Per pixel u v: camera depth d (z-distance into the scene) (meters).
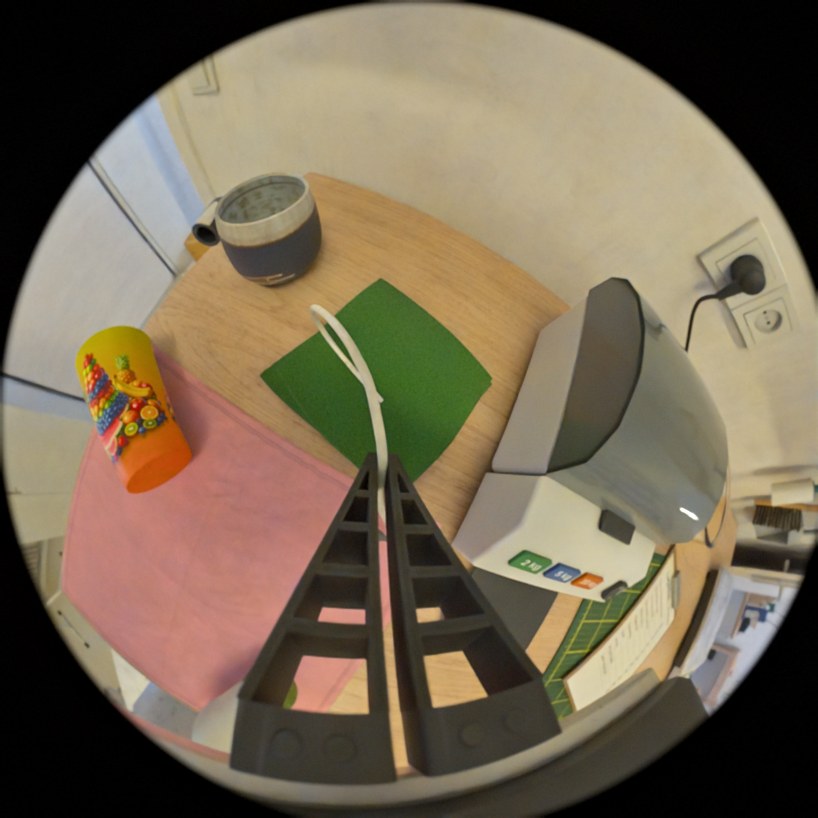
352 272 0.232
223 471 0.175
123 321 0.735
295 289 0.216
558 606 0.219
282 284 0.214
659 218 0.136
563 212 0.198
